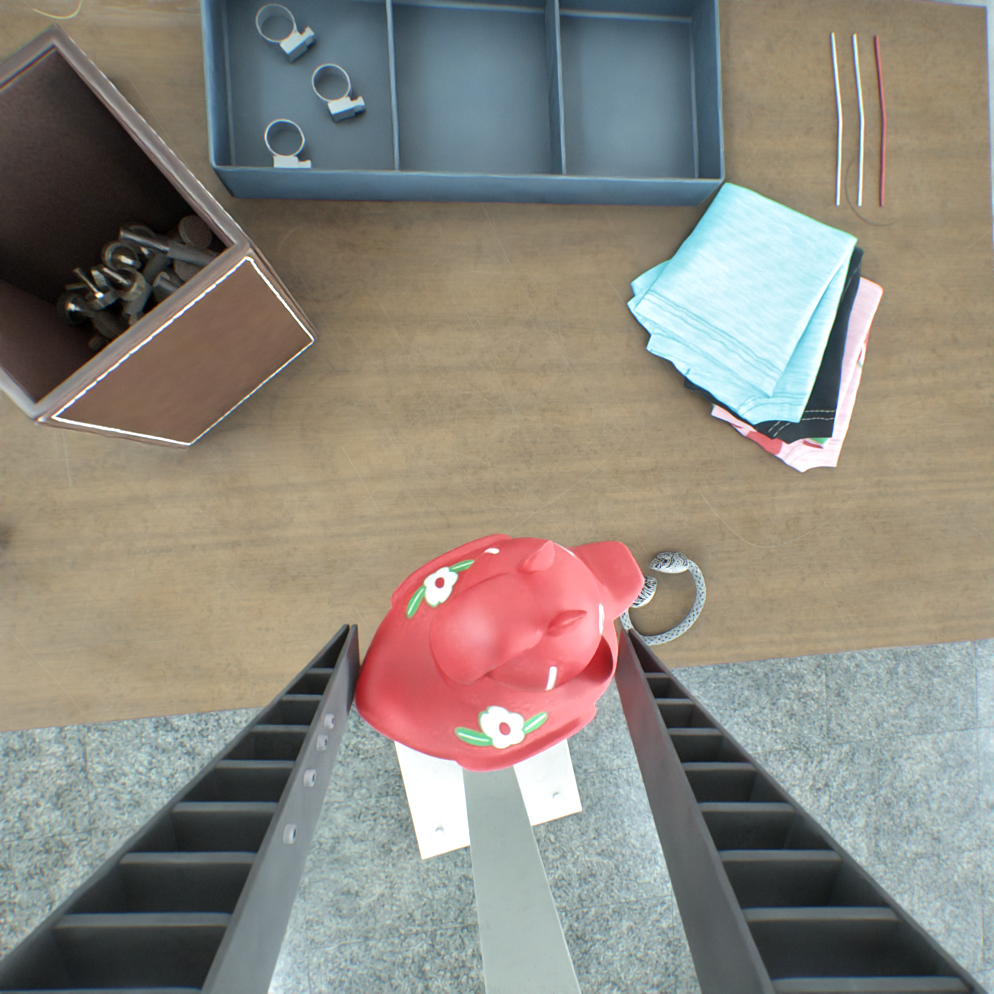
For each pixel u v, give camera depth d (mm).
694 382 462
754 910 101
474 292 450
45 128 287
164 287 357
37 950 92
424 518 448
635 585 162
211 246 417
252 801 129
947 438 509
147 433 352
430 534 449
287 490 434
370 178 405
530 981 653
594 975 1376
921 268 502
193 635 427
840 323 471
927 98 500
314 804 137
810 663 1436
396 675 176
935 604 511
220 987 88
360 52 431
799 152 484
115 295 376
